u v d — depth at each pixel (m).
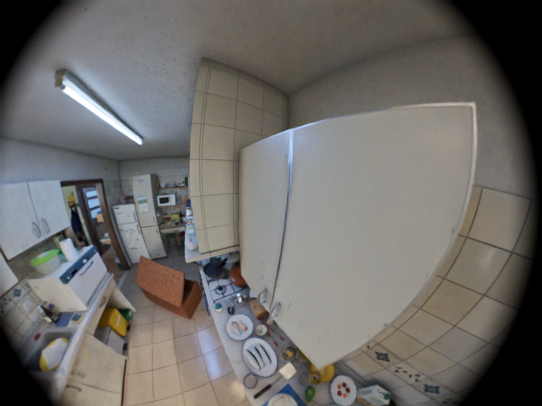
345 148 0.144
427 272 0.053
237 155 0.488
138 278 1.140
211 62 0.289
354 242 0.147
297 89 0.482
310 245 0.225
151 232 2.029
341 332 0.143
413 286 0.064
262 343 0.532
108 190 1.349
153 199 1.976
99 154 0.962
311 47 0.210
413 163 0.069
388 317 0.081
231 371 0.617
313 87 0.413
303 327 0.237
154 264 1.245
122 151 1.200
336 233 0.175
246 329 0.622
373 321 0.098
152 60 0.198
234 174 0.504
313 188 0.209
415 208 0.073
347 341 0.126
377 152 0.105
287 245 0.286
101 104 0.253
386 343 0.174
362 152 0.123
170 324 0.998
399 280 0.082
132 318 0.827
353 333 0.121
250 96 0.435
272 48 0.243
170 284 1.139
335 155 0.161
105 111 0.306
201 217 0.465
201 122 0.367
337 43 0.162
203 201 0.457
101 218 1.235
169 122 0.798
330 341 0.159
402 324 0.155
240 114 0.440
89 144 0.580
